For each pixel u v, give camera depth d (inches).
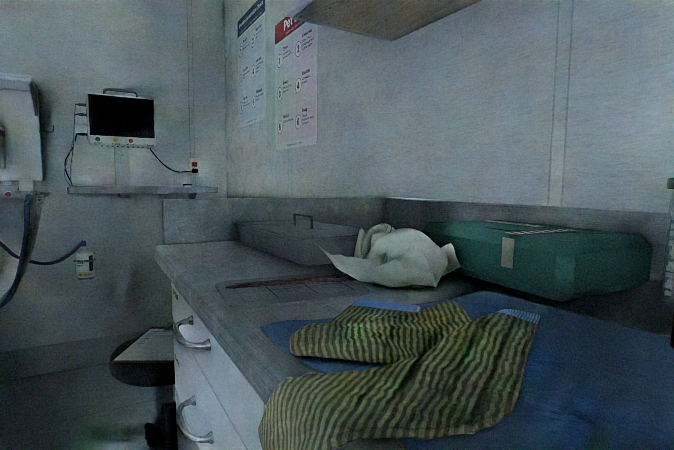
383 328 13.96
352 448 8.63
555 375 11.87
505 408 9.68
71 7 85.83
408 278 21.21
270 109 77.88
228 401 21.57
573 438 8.85
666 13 23.89
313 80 62.26
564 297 19.21
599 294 20.73
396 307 17.68
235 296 19.50
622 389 11.05
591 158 28.04
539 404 10.27
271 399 11.25
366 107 50.79
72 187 77.83
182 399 34.61
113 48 90.40
